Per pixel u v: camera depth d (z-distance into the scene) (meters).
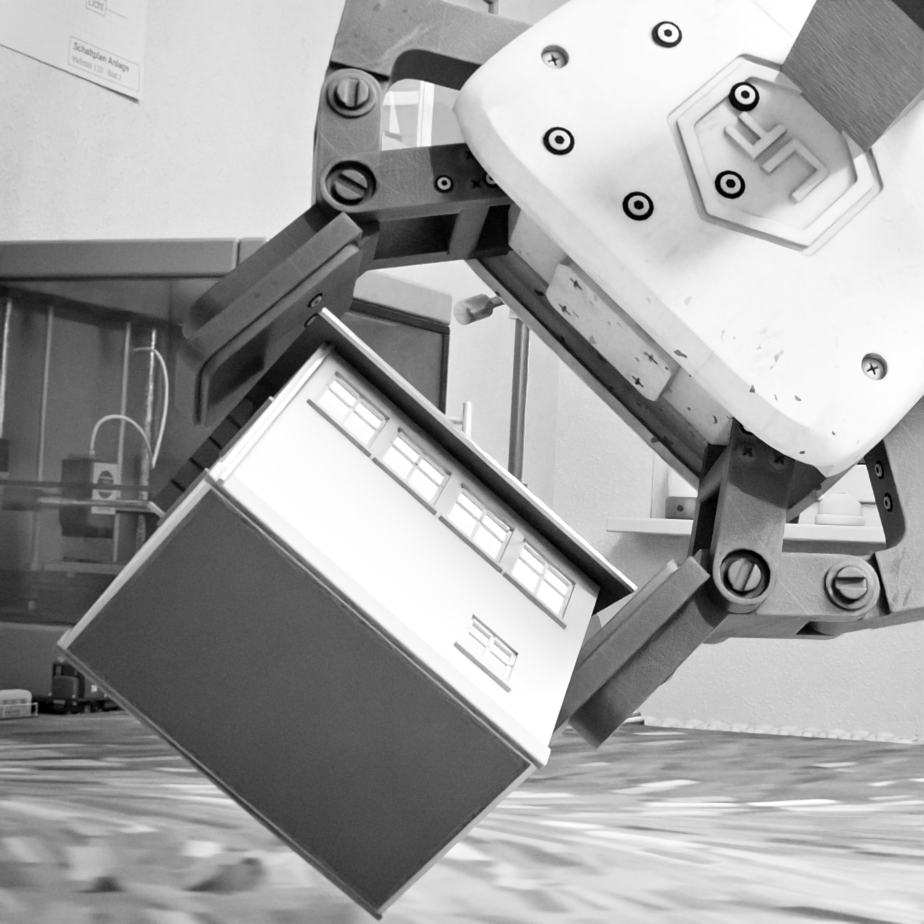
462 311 2.845
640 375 0.411
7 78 2.500
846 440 0.385
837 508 3.801
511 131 0.387
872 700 3.885
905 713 3.865
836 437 0.384
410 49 0.413
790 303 0.389
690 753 0.887
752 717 3.952
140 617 0.323
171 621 0.322
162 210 2.824
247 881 0.491
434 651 0.325
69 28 2.609
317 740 0.327
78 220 2.645
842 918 0.482
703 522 0.409
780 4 0.412
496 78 0.391
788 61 0.403
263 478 0.326
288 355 0.385
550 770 0.789
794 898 0.508
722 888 0.519
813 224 0.396
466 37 0.417
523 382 2.932
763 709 3.947
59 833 0.551
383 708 0.325
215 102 2.940
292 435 0.342
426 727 0.325
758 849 0.594
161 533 0.317
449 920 0.454
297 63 3.151
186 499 0.349
